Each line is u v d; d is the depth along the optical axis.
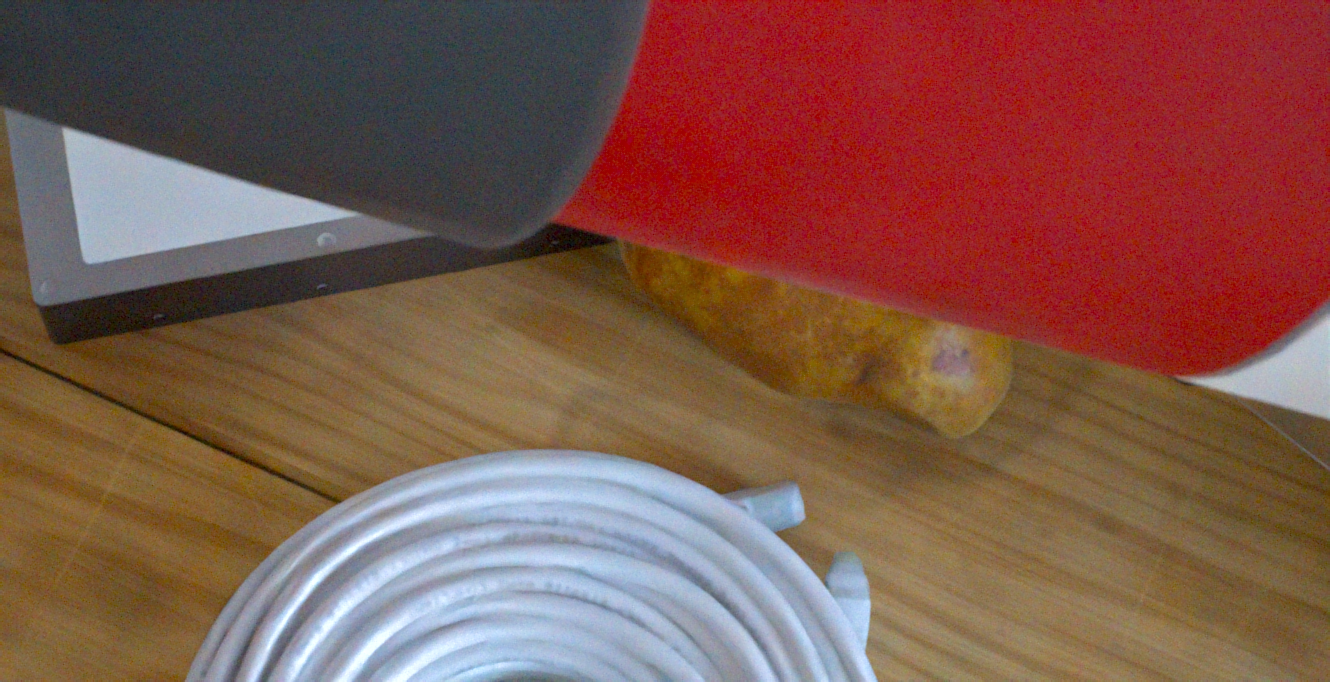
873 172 0.217
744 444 0.876
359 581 0.800
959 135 0.214
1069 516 0.869
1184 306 0.229
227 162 0.223
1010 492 0.871
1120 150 0.215
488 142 0.212
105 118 0.219
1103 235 0.221
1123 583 0.863
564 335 0.886
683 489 0.807
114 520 0.866
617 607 0.801
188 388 0.880
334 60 0.206
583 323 0.888
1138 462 0.875
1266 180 0.217
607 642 0.800
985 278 0.228
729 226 0.226
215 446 0.878
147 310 0.875
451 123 0.211
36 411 0.877
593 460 0.810
